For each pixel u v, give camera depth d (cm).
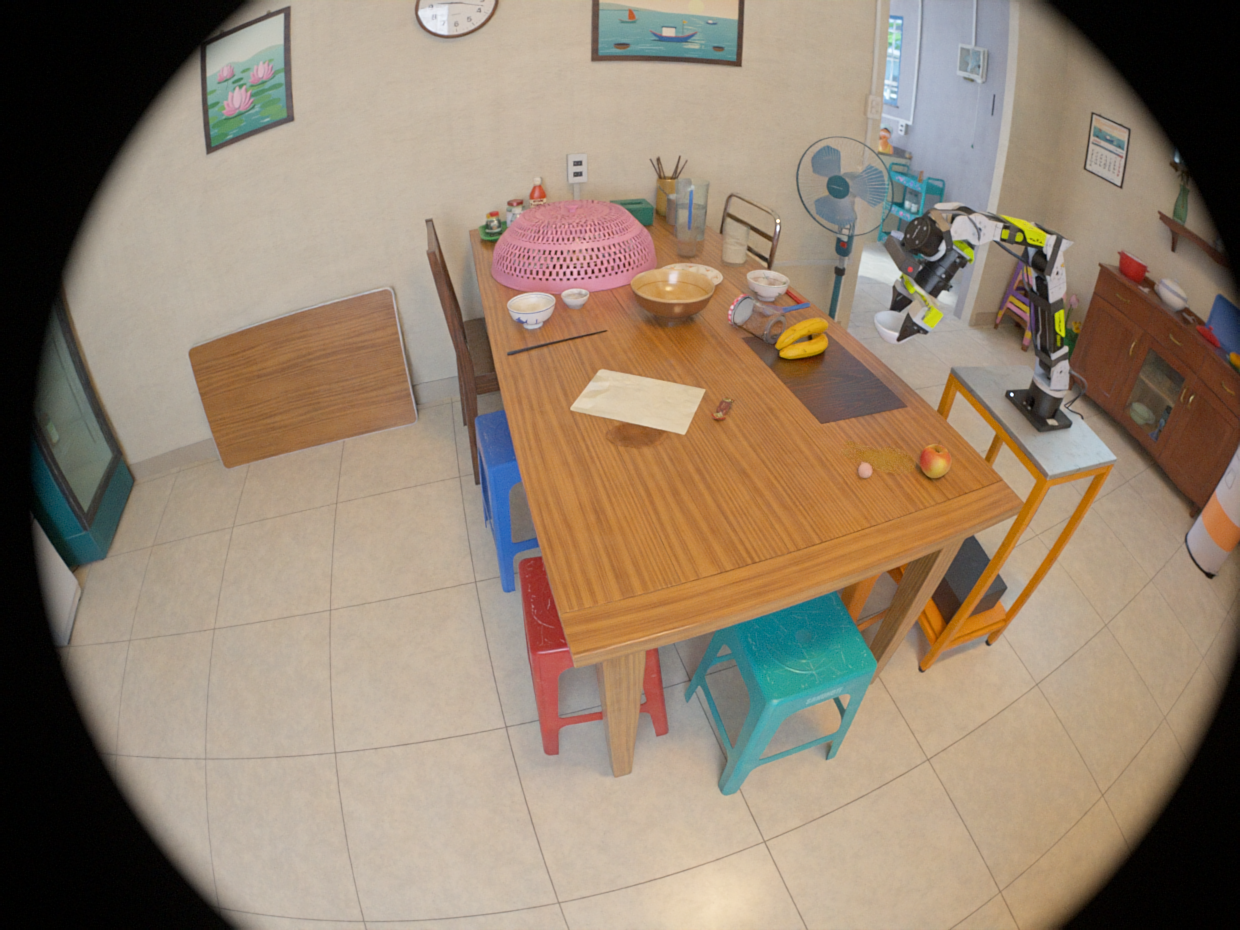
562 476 92.8
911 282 85.3
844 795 117.7
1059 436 101.8
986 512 87.8
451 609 159.2
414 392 232.4
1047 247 76.6
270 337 183.9
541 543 81.9
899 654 149.0
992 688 136.8
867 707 136.7
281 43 114.3
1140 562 168.7
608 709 94.8
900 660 147.4
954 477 94.6
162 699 116.7
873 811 113.3
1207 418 166.6
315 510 186.5
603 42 160.7
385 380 211.8
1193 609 145.1
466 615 158.0
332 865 94.4
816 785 120.5
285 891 84.2
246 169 142.0
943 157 350.5
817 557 80.8
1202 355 162.4
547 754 126.9
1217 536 149.0
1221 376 151.8
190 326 168.5
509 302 129.4
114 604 138.6
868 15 171.1
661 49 168.3
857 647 102.1
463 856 103.8
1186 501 197.2
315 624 150.0
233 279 166.9
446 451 213.1
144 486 190.4
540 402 108.2
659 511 87.4
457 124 166.8
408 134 162.3
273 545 172.2
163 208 131.7
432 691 138.1
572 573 78.0
